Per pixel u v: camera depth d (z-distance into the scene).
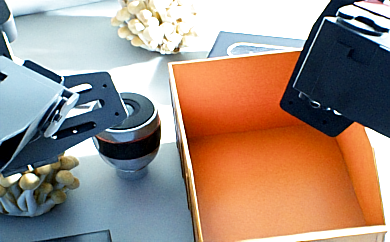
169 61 1.176
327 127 0.692
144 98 1.000
